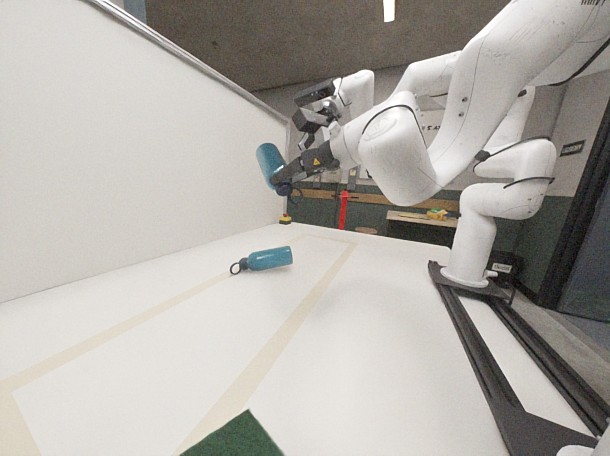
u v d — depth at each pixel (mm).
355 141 308
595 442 220
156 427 240
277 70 2858
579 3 178
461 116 261
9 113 411
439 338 417
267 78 3100
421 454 230
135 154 626
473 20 1807
